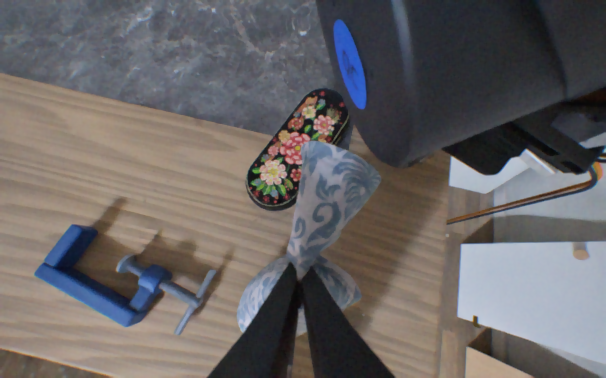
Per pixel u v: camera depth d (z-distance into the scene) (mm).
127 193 275
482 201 1102
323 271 110
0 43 319
